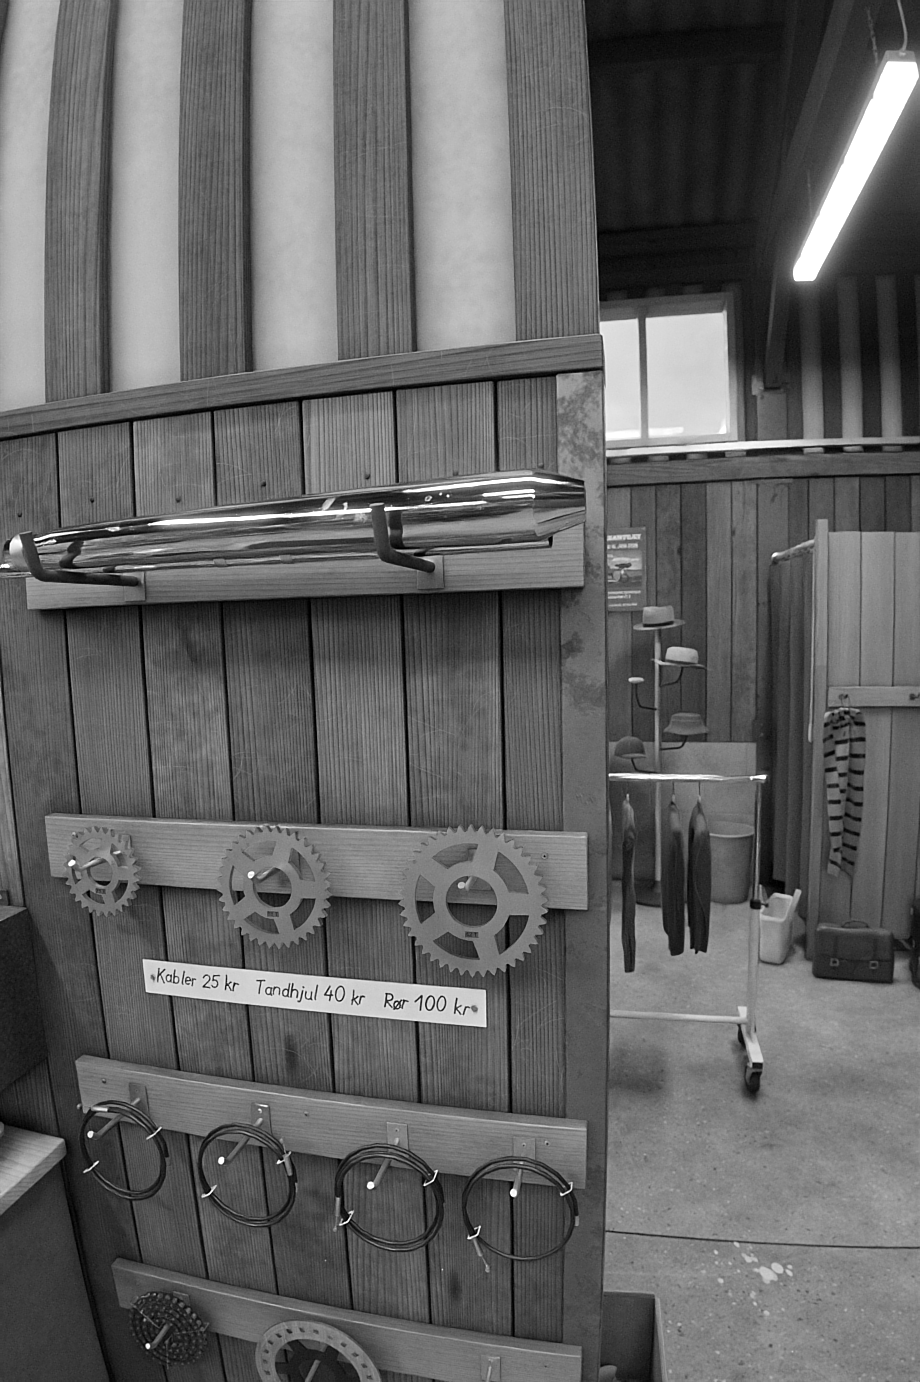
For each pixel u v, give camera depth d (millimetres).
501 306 904
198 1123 1057
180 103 929
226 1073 1063
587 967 928
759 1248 1900
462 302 913
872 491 4357
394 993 988
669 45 3272
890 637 3409
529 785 924
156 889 1053
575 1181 942
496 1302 1012
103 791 1054
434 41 882
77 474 1011
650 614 4364
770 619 4556
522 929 946
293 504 761
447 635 925
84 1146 1045
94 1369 1145
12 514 1042
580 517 714
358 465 927
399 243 891
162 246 989
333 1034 1018
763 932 3632
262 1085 1042
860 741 3384
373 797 969
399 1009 989
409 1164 923
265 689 984
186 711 1013
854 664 3457
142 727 1030
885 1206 1999
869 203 4105
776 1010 3182
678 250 4417
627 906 2673
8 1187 999
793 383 4389
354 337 915
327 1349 1002
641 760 4814
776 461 4432
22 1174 1029
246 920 942
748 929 4053
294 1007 1023
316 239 943
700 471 4532
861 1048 2837
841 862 3552
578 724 899
